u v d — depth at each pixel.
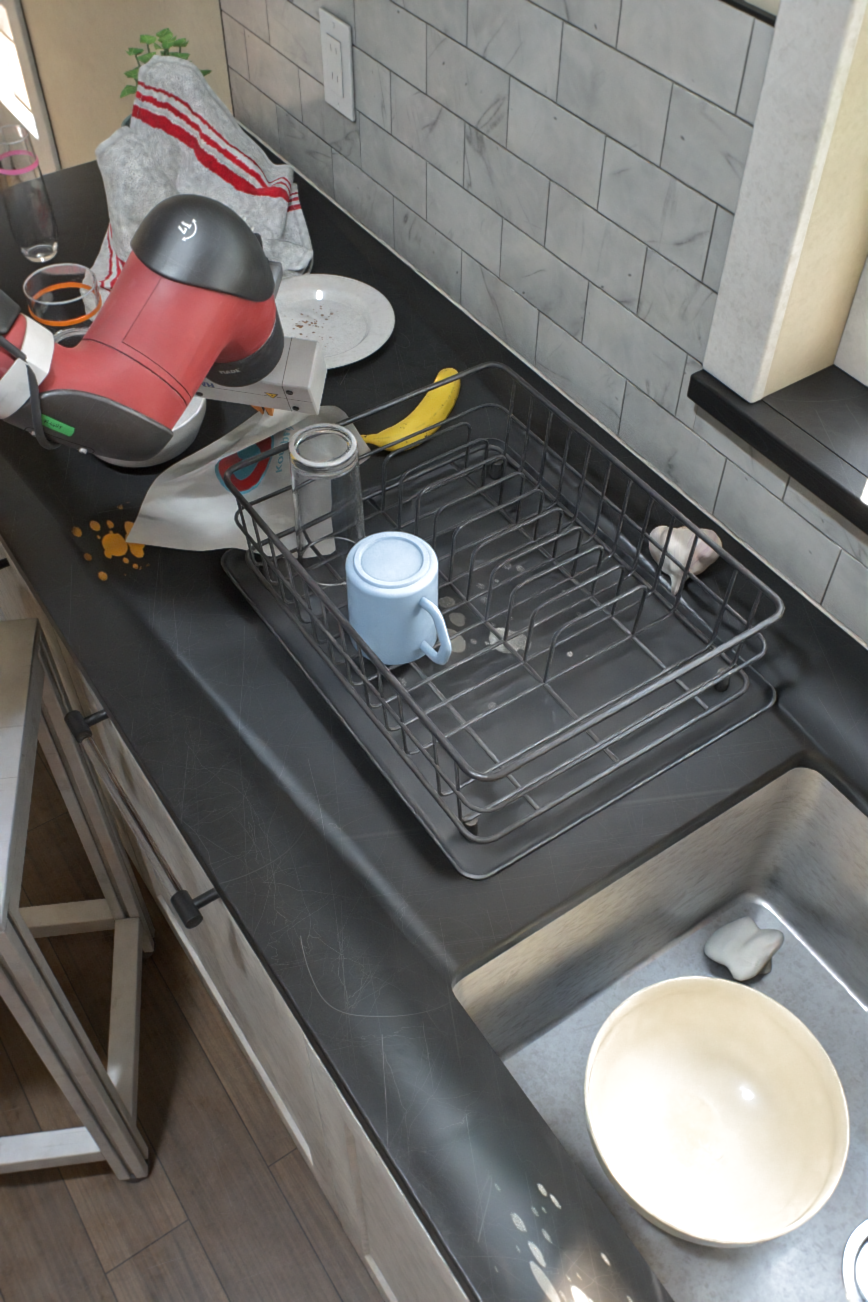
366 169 1.531
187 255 0.809
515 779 0.987
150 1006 1.843
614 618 1.105
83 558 1.188
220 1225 1.637
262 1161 1.693
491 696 1.070
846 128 0.921
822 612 1.145
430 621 1.046
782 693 1.079
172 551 1.195
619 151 1.112
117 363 0.802
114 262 1.516
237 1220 1.641
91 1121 1.477
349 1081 0.846
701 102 1.000
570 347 1.316
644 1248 1.009
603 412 1.316
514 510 1.232
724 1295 0.987
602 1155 0.957
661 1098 1.083
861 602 1.097
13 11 2.483
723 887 1.178
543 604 1.012
